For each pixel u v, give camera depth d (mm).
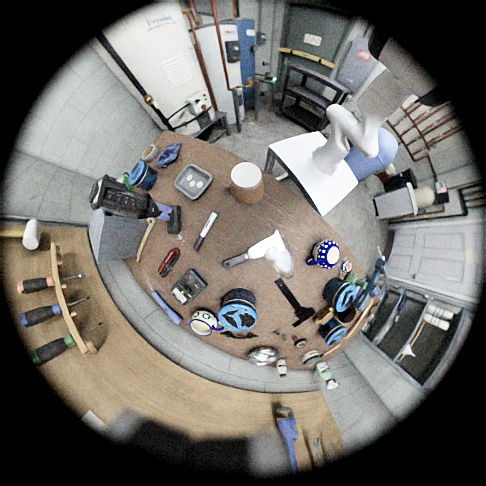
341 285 302
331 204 515
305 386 197
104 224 183
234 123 1279
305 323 383
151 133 815
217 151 419
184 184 419
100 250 188
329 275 385
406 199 395
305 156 527
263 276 399
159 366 134
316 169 522
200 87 395
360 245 1194
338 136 262
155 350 187
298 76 608
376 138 116
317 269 389
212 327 330
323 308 374
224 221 410
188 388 106
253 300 350
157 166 435
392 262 797
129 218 310
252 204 406
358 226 1204
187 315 410
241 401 106
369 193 1189
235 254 405
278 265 397
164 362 163
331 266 308
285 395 141
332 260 303
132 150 754
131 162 866
